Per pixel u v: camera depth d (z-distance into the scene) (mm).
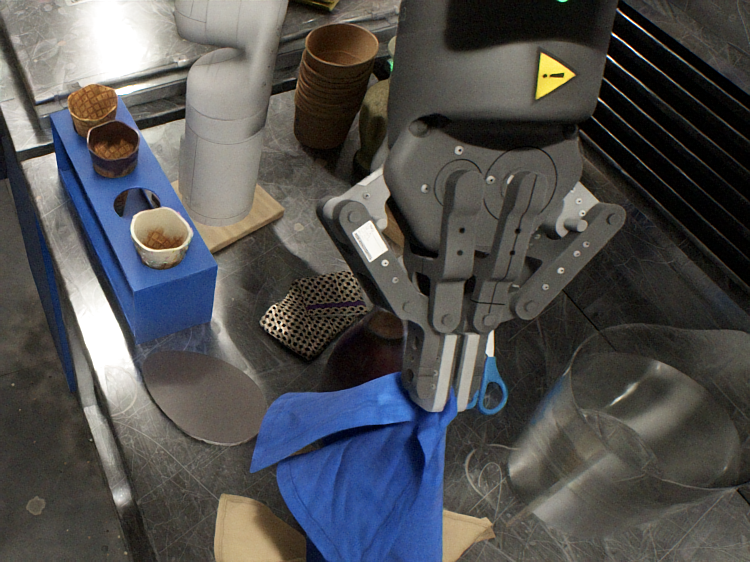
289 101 1053
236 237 903
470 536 672
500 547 676
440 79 268
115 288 879
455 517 690
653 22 656
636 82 692
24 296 2006
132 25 1139
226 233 903
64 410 1793
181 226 765
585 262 302
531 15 249
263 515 702
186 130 829
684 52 653
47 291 1401
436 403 316
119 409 789
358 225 289
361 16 1099
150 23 1138
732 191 633
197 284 774
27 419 1787
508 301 309
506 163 288
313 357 803
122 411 788
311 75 908
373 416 342
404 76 284
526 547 674
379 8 1113
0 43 1190
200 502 723
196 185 868
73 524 1627
